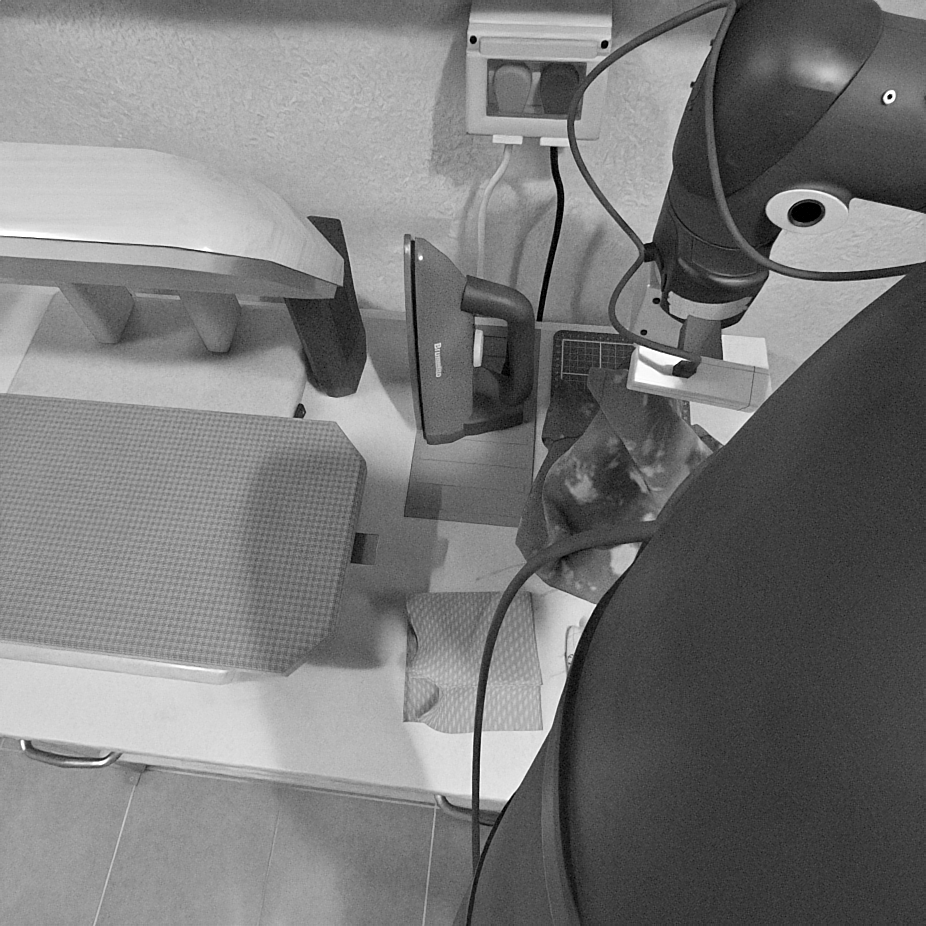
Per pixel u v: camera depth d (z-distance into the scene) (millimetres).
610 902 90
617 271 897
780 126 360
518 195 816
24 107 796
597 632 123
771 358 1001
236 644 610
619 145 745
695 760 76
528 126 651
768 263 387
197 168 398
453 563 765
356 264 943
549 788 118
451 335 700
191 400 830
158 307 900
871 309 80
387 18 662
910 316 69
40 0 688
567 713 116
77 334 884
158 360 860
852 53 342
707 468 105
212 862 1351
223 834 1373
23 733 699
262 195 427
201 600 630
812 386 79
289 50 701
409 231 882
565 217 834
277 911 1310
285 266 426
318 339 754
